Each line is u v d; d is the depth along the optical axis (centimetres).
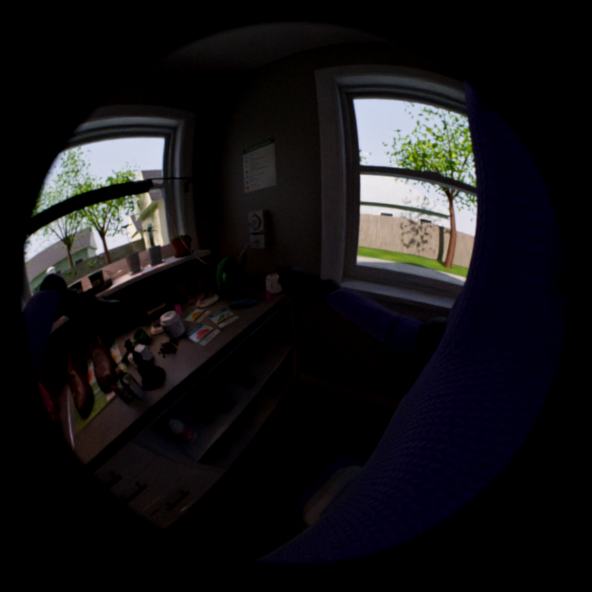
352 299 33.6
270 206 71.5
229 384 69.5
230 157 67.3
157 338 41.9
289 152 54.7
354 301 33.1
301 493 26.3
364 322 30.5
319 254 71.1
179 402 54.2
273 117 47.1
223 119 55.1
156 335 43.3
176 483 18.1
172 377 29.5
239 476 49.0
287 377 114.7
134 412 17.0
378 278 70.5
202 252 73.0
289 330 95.8
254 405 88.8
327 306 80.6
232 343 45.5
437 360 10.2
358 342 80.6
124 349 33.5
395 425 11.1
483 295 5.8
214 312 58.8
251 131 54.9
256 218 72.1
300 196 63.0
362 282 71.7
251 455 64.4
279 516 25.4
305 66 22.3
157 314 52.1
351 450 65.7
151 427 28.5
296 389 115.5
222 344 42.7
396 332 24.7
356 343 81.5
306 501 22.9
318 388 113.9
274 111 45.0
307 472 46.7
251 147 59.7
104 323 37.3
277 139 53.2
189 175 62.5
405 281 64.7
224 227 91.5
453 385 6.0
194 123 45.9
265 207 72.9
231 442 64.2
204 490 28.7
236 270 69.0
